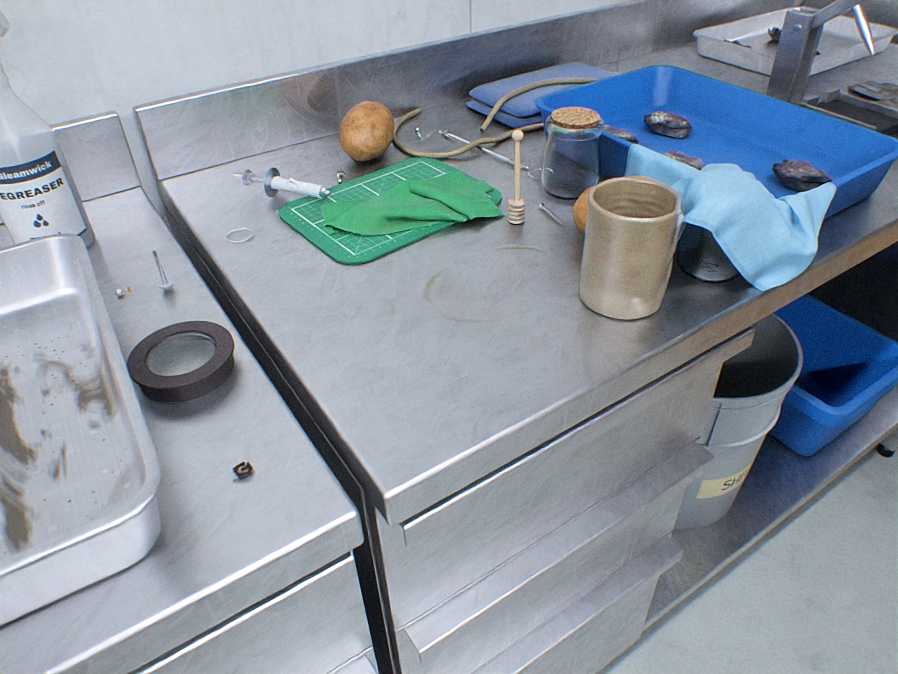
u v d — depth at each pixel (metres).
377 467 0.504
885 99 1.060
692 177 0.666
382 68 1.001
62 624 0.409
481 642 0.784
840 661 1.252
